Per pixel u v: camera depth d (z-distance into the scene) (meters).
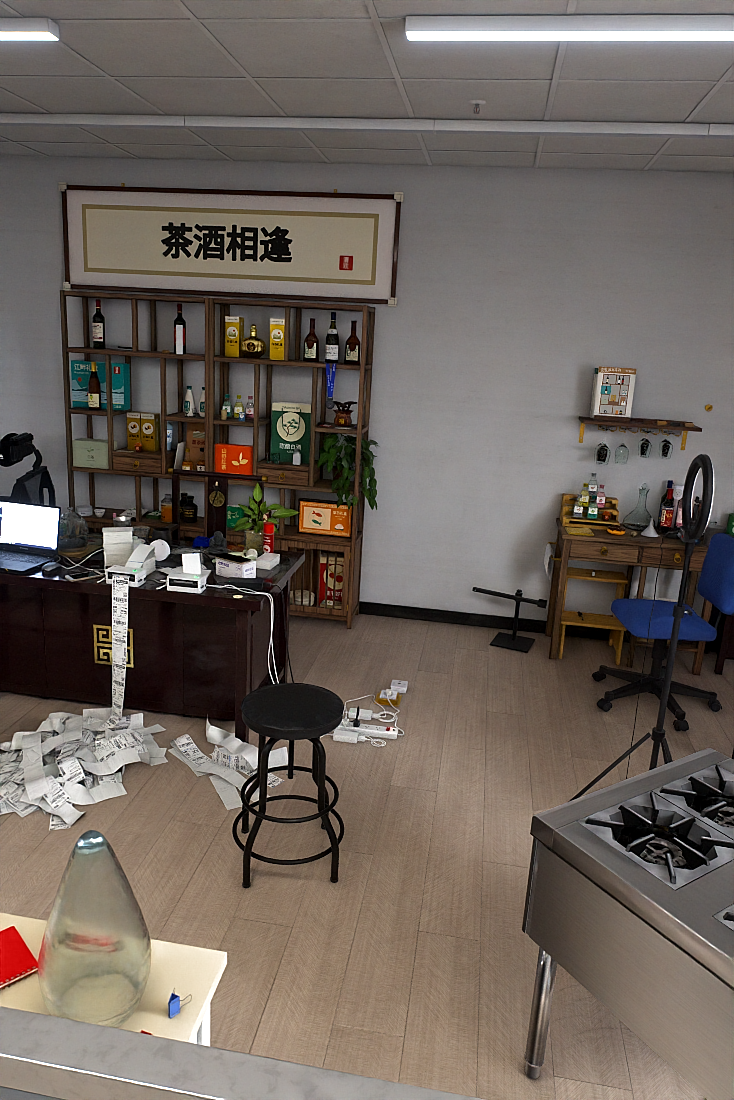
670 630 3.921
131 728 3.662
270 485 4.901
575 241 4.559
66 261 5.046
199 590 3.343
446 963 2.395
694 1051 1.570
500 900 2.678
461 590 5.188
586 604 5.075
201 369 5.107
